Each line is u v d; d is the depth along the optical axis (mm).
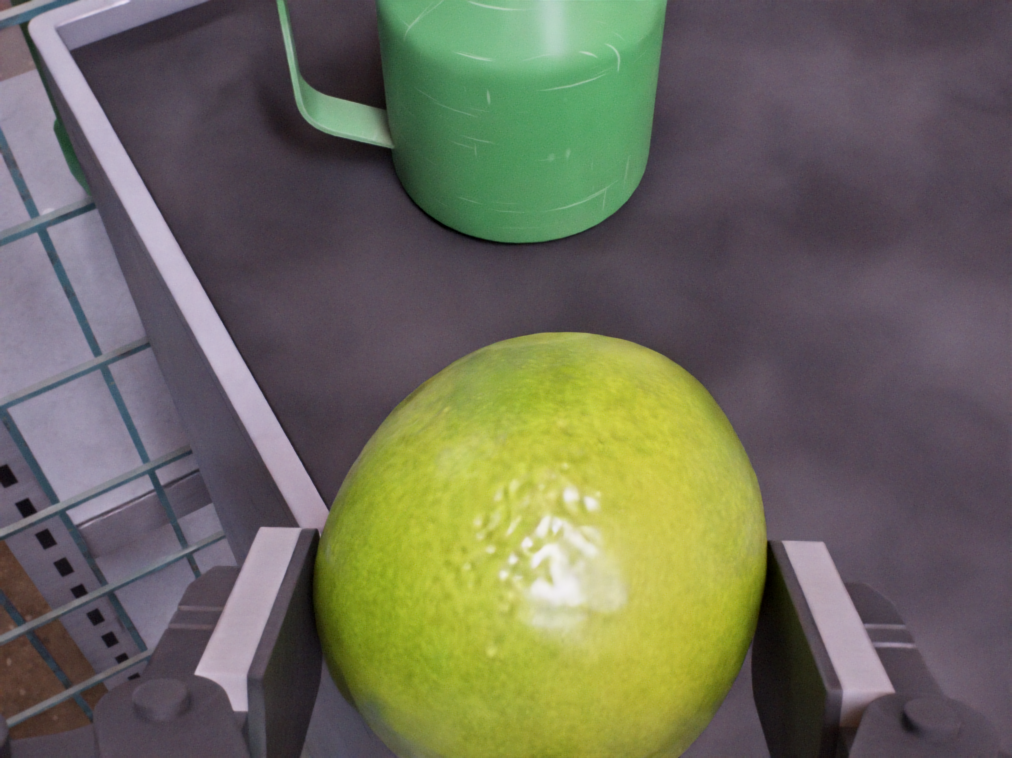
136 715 122
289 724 147
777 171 409
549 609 137
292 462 341
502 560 137
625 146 375
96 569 771
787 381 367
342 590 147
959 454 354
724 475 150
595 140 362
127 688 126
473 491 141
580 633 137
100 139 402
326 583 151
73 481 833
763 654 164
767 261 390
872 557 338
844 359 371
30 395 625
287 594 146
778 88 429
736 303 381
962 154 413
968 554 338
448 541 140
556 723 139
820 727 133
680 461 146
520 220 381
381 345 373
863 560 337
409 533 142
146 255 394
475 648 137
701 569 143
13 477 743
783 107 424
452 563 139
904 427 359
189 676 128
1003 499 347
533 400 146
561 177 368
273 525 403
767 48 439
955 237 395
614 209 394
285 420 359
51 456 843
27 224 550
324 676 494
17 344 890
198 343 365
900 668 143
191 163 410
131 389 870
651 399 149
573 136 356
